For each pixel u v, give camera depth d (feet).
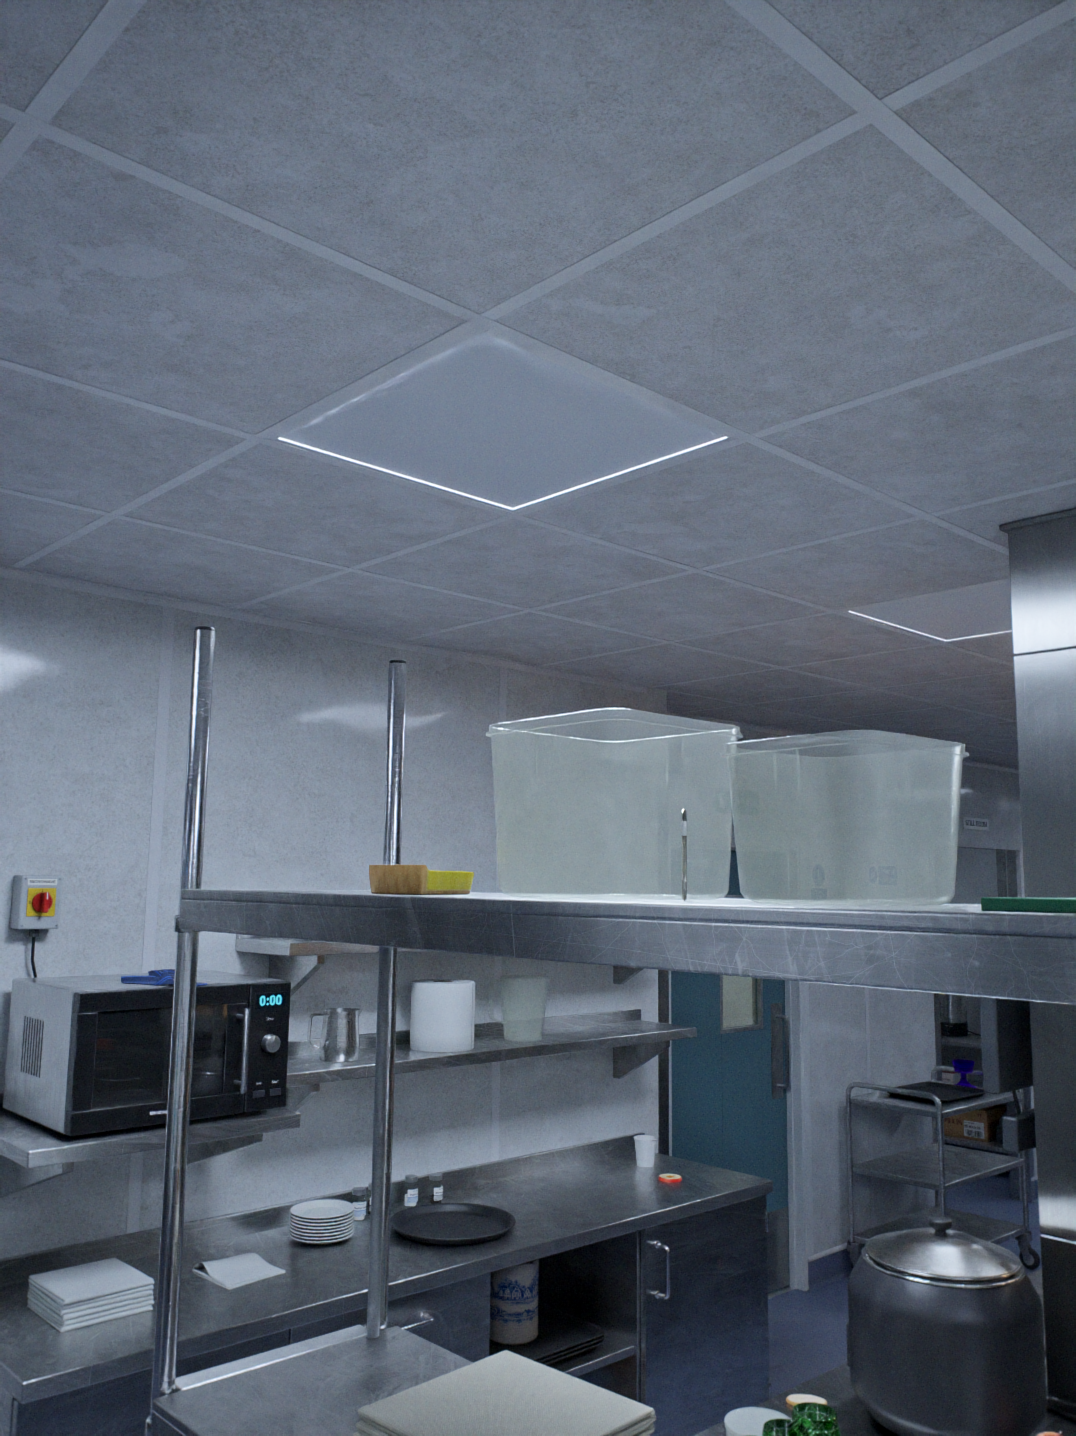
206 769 4.549
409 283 4.880
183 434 6.589
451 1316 9.582
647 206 4.309
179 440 6.680
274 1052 9.093
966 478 7.114
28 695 9.524
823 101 3.720
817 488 7.331
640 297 4.979
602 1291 11.498
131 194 4.282
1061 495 7.394
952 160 4.012
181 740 10.397
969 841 22.525
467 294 4.972
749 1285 12.197
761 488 7.349
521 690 13.277
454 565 9.235
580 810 13.740
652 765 14.690
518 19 3.386
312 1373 4.390
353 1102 11.252
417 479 7.293
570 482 7.314
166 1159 4.321
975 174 4.088
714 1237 11.893
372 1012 11.497
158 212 4.395
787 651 12.423
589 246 4.584
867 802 20.167
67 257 4.723
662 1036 12.981
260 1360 4.504
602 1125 13.496
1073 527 7.651
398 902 3.397
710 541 8.493
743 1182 12.381
